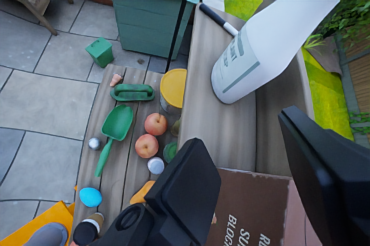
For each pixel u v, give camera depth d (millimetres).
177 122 395
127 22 1005
